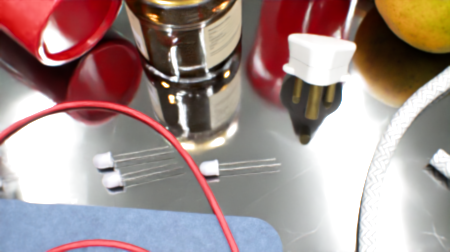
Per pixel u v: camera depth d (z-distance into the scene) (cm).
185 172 32.5
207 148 33.1
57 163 32.8
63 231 30.7
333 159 32.7
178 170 32.5
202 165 31.8
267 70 35.4
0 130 33.9
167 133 33.2
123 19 37.4
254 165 32.6
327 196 31.7
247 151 33.0
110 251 30.2
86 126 33.9
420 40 32.9
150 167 32.6
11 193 32.1
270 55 35.9
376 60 35.6
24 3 30.5
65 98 34.8
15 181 32.4
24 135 33.7
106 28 36.0
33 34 30.9
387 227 30.8
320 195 31.7
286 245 30.5
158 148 32.6
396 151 32.8
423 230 30.7
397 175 32.2
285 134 33.4
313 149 33.0
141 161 32.8
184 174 32.4
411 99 33.3
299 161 32.6
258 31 36.7
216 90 34.8
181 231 30.6
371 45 36.1
